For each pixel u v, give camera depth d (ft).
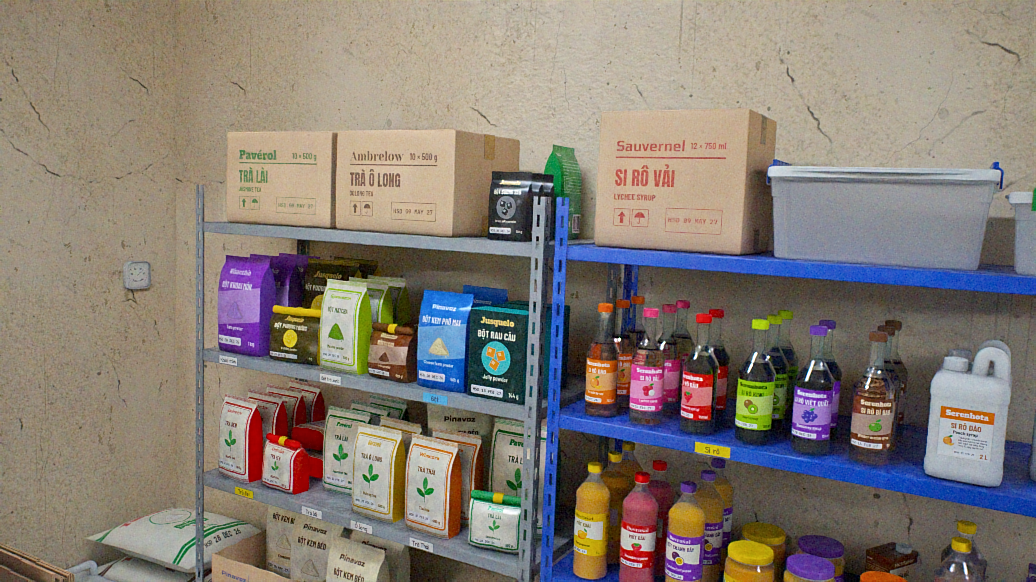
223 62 9.993
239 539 9.453
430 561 8.938
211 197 10.259
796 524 6.968
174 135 10.488
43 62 8.987
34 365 9.184
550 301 7.991
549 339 6.795
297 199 7.763
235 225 7.897
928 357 6.382
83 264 9.581
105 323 9.884
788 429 6.137
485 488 7.917
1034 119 5.934
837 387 5.768
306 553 8.279
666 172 5.994
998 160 6.062
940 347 6.335
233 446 8.254
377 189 7.232
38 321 9.181
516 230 6.655
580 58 7.661
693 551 5.964
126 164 9.945
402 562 7.885
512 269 8.178
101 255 9.765
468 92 8.292
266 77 9.656
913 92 6.308
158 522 9.638
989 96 6.063
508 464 7.212
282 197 7.846
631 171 6.127
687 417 5.890
